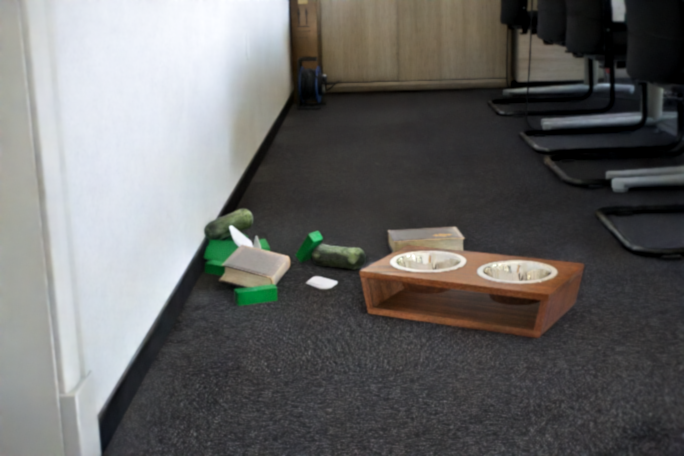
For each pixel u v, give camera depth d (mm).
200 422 1774
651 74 2629
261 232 3015
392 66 6047
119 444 1702
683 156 3924
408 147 4295
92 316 1651
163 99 2248
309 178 3745
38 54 1371
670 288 2397
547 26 4024
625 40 3373
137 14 2020
